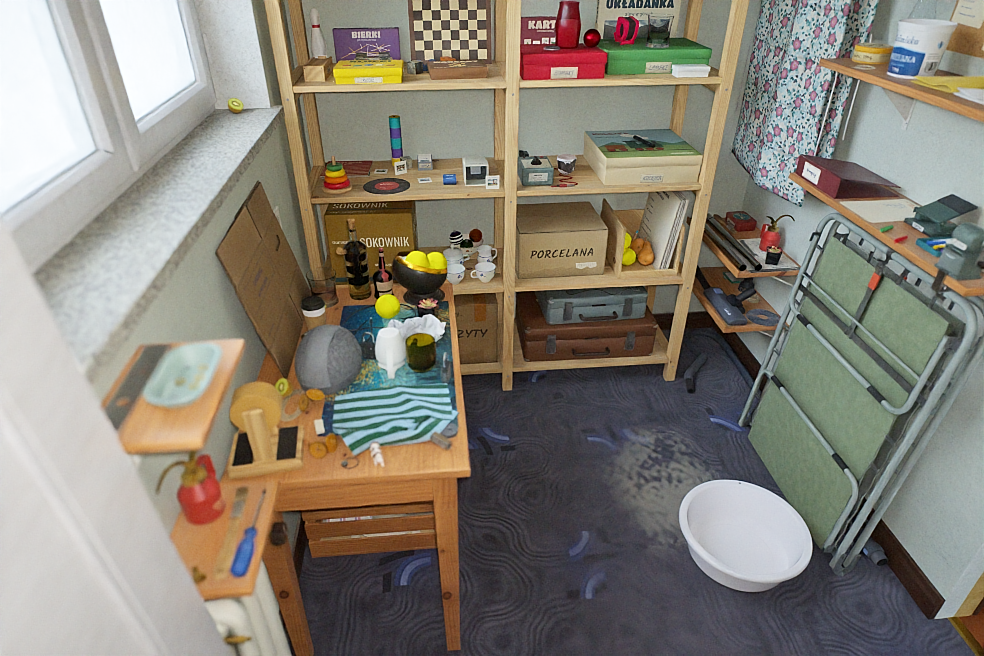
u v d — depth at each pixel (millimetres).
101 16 1274
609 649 1792
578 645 1803
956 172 1706
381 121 2544
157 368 987
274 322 1634
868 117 2036
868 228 1715
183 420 885
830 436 2012
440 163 2572
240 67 1934
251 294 1536
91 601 722
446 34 2307
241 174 1543
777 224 2608
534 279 2573
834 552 1967
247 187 1707
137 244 1140
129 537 796
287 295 1778
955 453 1759
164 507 1108
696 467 2396
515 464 2411
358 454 1394
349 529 1998
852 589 1954
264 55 1962
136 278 1030
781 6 2194
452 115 2557
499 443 2509
